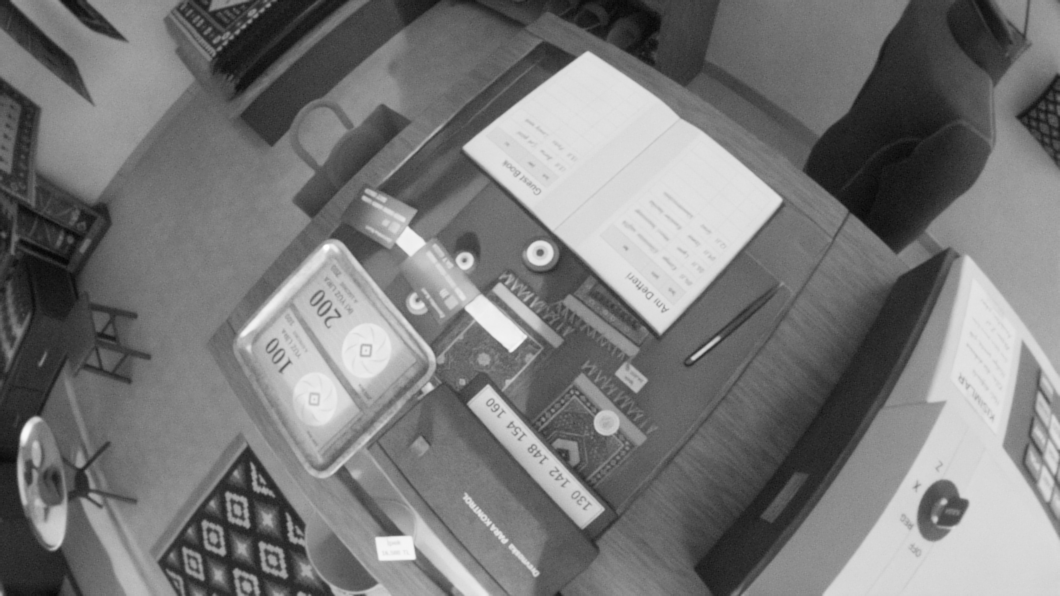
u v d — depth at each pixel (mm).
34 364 1414
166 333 1566
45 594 1111
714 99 1518
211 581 1265
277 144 1729
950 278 300
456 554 328
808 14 1016
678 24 1133
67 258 1684
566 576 313
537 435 416
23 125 1004
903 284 383
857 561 199
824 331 414
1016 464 211
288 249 520
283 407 462
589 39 549
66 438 1520
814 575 220
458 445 351
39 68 1102
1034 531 168
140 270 1682
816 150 1010
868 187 786
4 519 1071
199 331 1541
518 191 484
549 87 517
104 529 1369
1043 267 816
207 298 1575
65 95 1313
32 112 1085
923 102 524
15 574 924
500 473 343
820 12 978
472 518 334
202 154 1803
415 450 353
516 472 347
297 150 701
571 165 484
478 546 328
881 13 821
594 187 479
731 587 283
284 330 485
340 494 434
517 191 484
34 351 1389
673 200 459
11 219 988
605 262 451
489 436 359
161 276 1648
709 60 1488
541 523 327
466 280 477
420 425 359
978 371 245
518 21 1735
